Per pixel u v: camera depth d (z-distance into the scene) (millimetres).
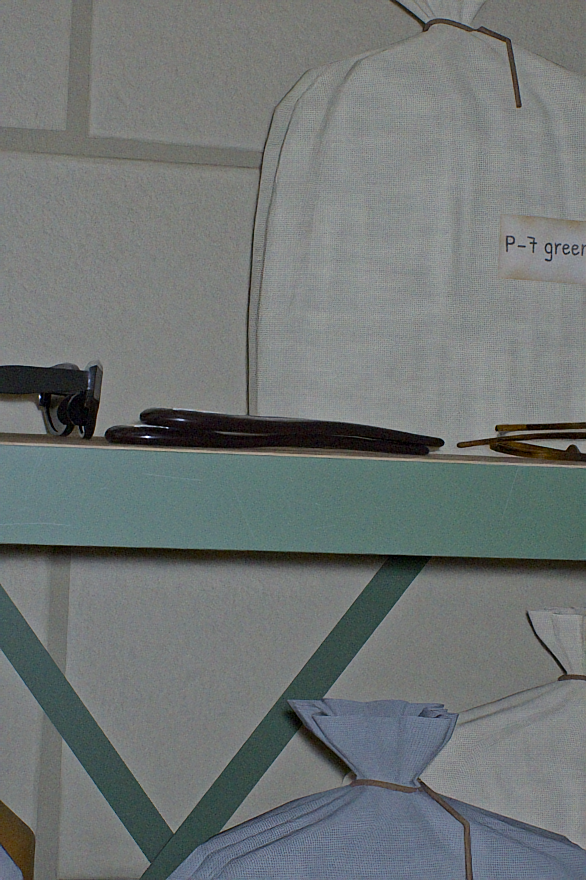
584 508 930
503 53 1216
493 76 1200
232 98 1359
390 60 1191
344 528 902
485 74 1200
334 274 1174
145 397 1348
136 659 1350
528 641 1419
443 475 913
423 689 1400
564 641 1271
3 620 1323
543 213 1198
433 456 1031
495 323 1190
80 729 1337
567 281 1205
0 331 1323
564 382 1205
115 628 1347
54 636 1338
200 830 1355
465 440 1188
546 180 1198
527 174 1193
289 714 1369
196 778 1362
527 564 1418
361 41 1381
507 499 921
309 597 1379
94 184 1337
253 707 1371
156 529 881
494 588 1412
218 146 1359
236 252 1361
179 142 1352
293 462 895
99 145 1340
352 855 997
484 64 1202
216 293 1359
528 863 1020
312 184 1183
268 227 1194
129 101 1342
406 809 1018
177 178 1351
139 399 1347
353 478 902
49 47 1330
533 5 1411
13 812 1268
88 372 1061
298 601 1377
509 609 1415
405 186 1176
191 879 1002
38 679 1329
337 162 1174
